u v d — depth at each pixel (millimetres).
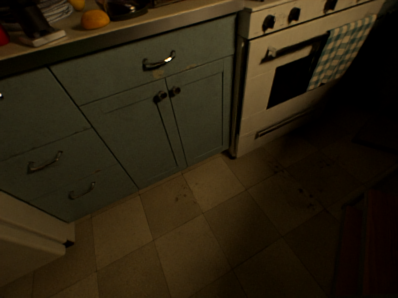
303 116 1238
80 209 950
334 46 781
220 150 1185
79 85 567
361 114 1437
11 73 455
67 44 467
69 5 627
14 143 593
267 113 1008
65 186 806
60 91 555
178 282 855
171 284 853
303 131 1381
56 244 857
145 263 919
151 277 878
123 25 502
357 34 801
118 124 729
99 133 708
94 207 990
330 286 794
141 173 987
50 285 897
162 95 687
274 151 1288
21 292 890
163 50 611
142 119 765
